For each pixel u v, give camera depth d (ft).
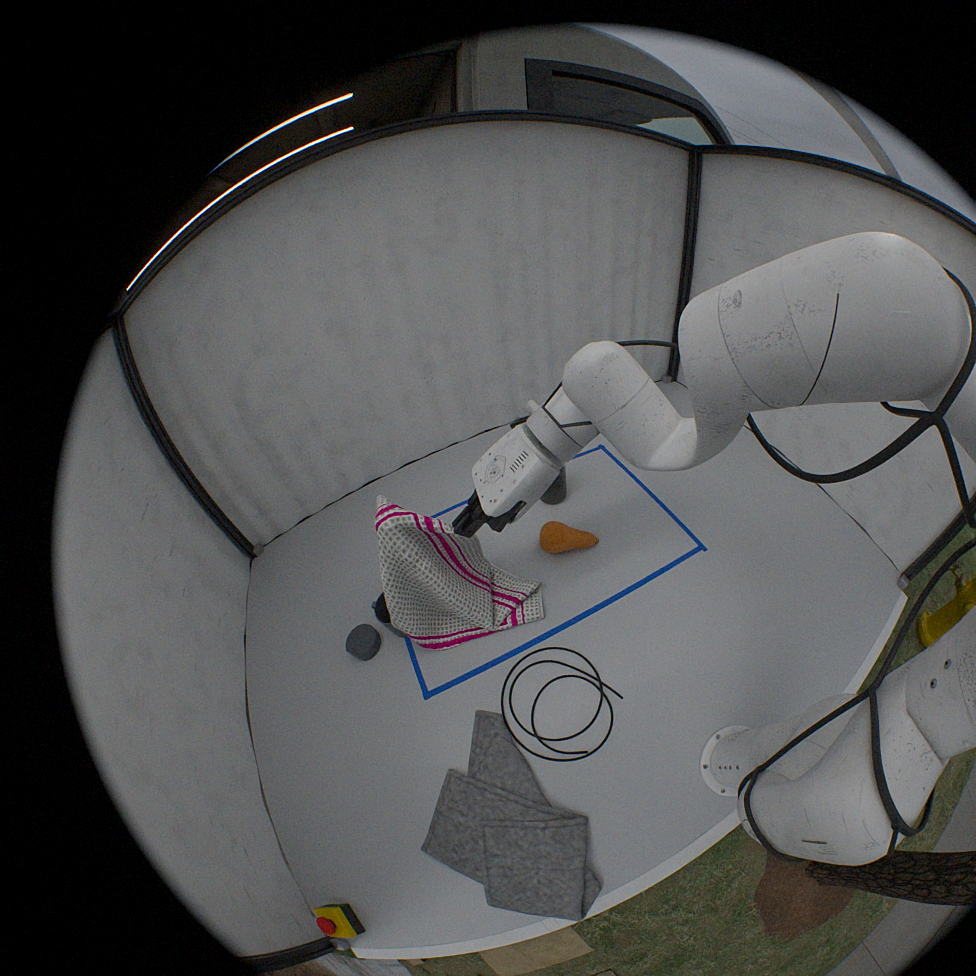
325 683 1.653
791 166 0.825
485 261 1.834
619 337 3.049
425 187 1.080
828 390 0.361
